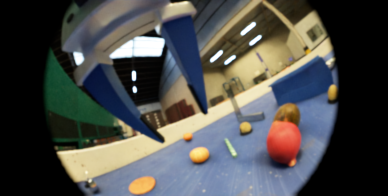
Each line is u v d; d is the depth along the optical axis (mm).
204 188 98
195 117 747
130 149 330
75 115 356
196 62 59
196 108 9170
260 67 8149
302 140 52
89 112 722
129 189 85
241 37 6639
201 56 7429
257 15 3915
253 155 134
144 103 17454
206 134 473
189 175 156
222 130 427
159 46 11510
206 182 115
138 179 140
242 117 397
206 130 561
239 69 10460
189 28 50
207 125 703
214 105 7842
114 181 100
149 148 412
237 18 4090
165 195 88
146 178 150
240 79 10600
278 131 83
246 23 4906
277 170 52
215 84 10434
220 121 649
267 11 3342
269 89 766
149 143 436
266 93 739
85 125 522
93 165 105
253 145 172
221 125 529
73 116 313
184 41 52
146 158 324
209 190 89
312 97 97
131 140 371
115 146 275
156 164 251
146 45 10240
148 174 179
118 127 2295
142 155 352
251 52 8631
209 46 6535
